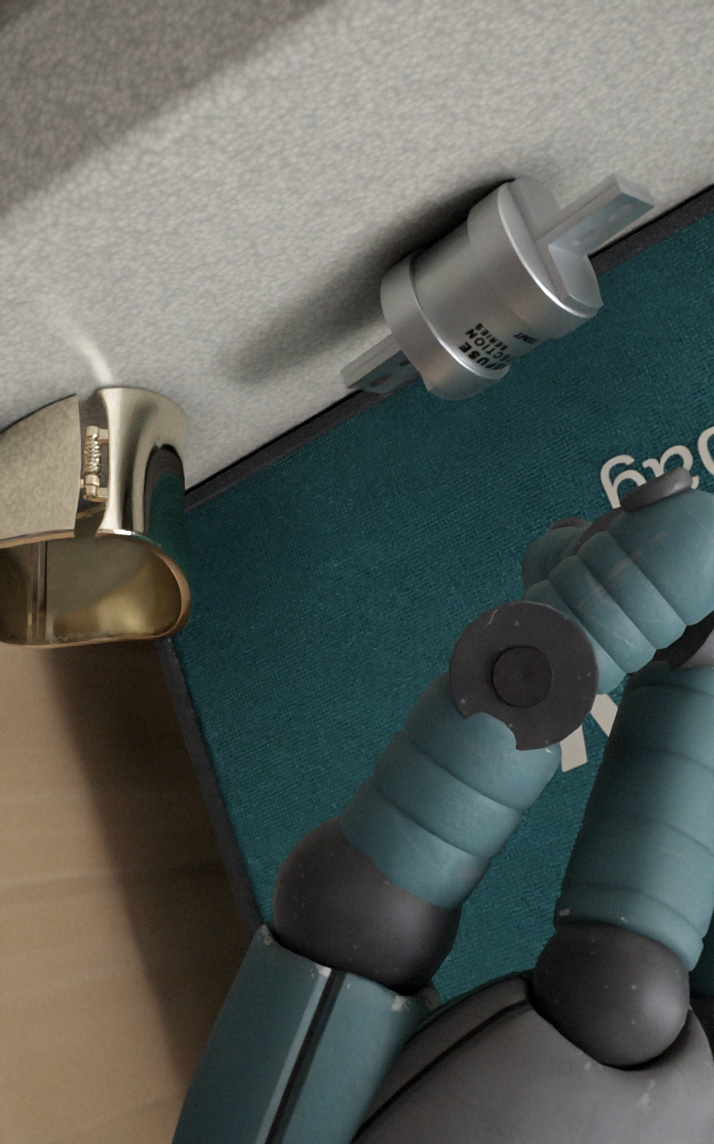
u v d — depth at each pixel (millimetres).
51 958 324
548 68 230
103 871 359
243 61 207
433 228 268
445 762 137
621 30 227
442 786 137
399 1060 135
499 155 251
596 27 224
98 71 217
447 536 315
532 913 298
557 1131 127
